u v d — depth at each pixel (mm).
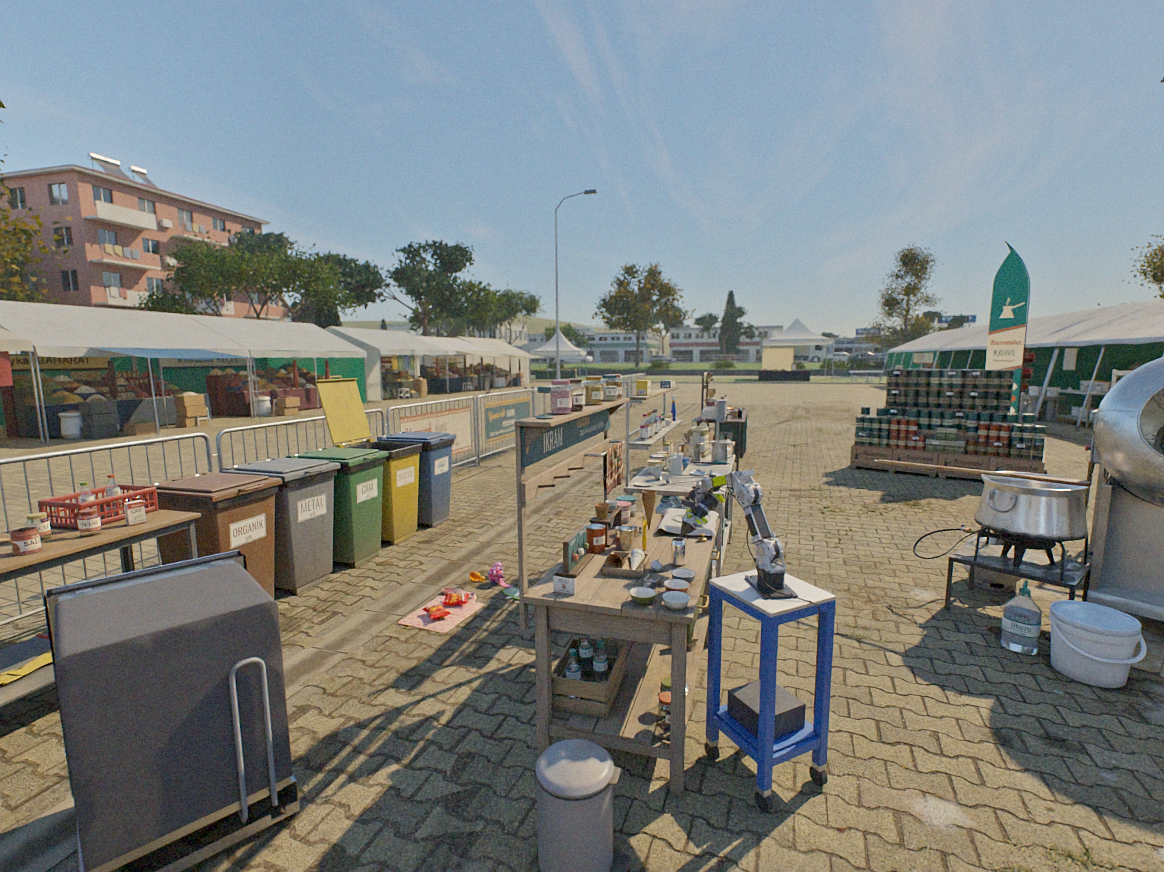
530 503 6495
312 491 4045
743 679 2911
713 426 13653
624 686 2509
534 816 2049
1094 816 2031
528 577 4292
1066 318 16990
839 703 2705
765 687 1994
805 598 2062
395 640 3345
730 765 2298
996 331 8390
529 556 4757
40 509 2922
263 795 1958
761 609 1986
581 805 1689
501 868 1841
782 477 7815
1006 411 7362
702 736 2475
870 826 1995
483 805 2101
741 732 2166
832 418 15241
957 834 1959
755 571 2326
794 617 2002
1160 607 3149
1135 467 3102
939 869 1825
